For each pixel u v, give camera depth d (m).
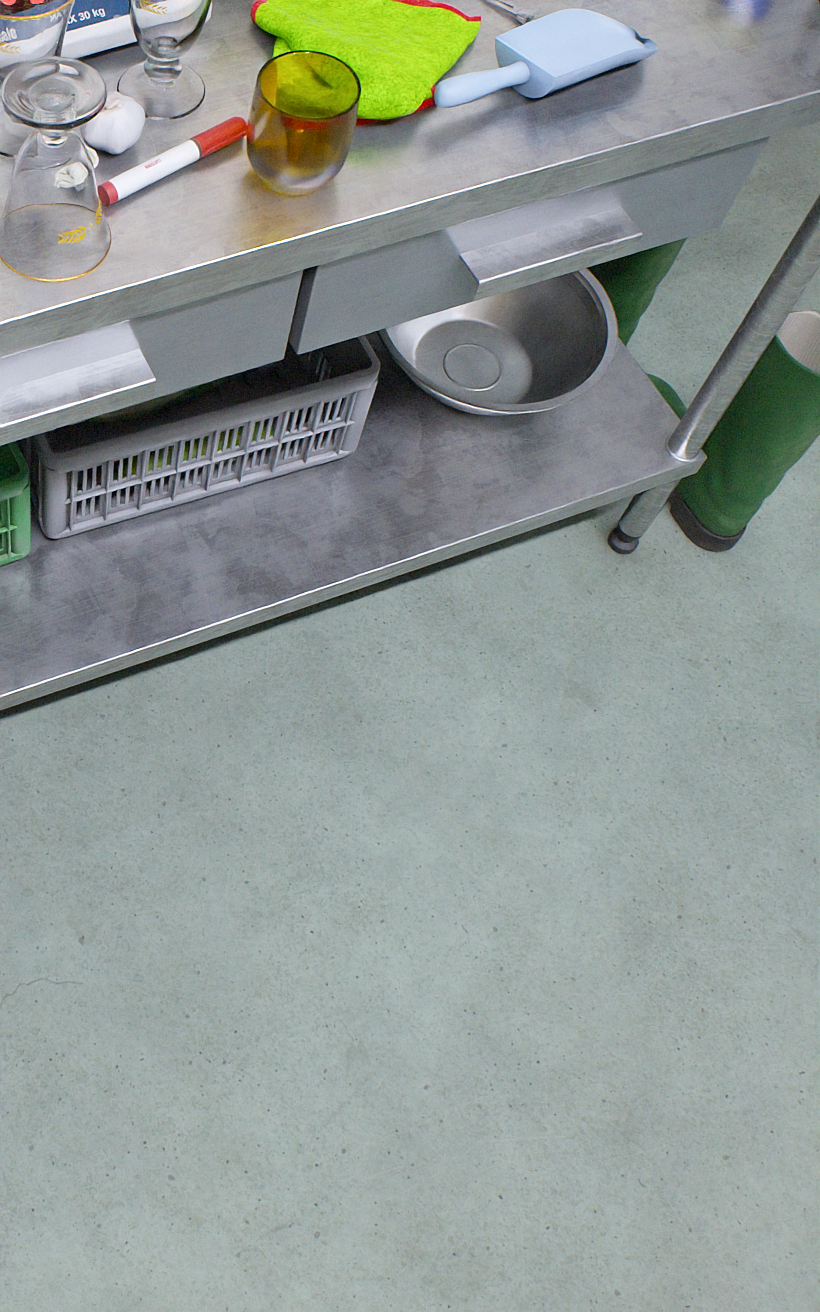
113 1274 1.458
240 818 1.718
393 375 1.785
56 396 1.103
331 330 1.198
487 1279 1.444
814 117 1.162
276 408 1.569
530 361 1.787
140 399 1.123
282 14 1.158
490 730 1.768
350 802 1.724
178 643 1.613
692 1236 1.457
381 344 1.812
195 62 1.164
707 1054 1.554
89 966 1.629
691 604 1.853
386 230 1.089
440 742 1.762
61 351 1.094
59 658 1.590
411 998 1.599
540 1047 1.566
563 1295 1.433
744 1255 1.445
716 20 1.181
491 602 1.863
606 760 1.743
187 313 1.109
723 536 1.865
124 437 1.536
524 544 1.908
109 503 1.640
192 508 1.689
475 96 1.099
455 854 1.686
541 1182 1.492
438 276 1.186
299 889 1.670
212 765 1.754
